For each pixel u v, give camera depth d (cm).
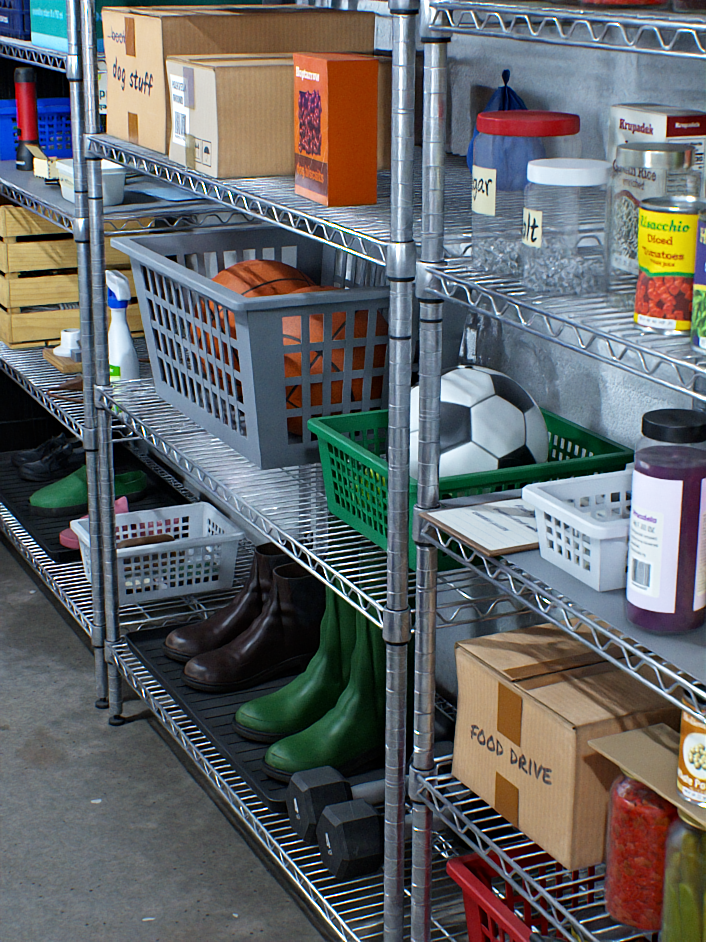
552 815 185.6
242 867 278.9
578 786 181.7
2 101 396.0
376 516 227.1
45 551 366.9
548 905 268.3
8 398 442.0
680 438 155.3
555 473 219.9
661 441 156.1
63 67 421.4
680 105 227.5
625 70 237.8
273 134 244.6
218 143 242.0
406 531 204.7
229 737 284.4
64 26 303.8
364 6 307.9
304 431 261.7
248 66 240.3
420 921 211.9
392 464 202.0
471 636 300.4
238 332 255.2
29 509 392.5
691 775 160.0
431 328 190.1
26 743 321.1
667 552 158.1
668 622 160.0
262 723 281.1
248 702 285.1
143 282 293.4
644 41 232.9
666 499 156.7
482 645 198.7
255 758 276.9
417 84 293.6
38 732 325.5
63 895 270.6
